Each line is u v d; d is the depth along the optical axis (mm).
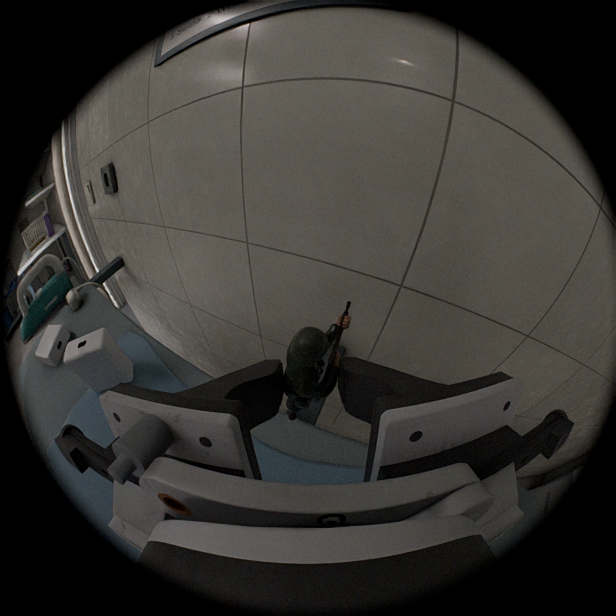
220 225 270
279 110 147
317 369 82
